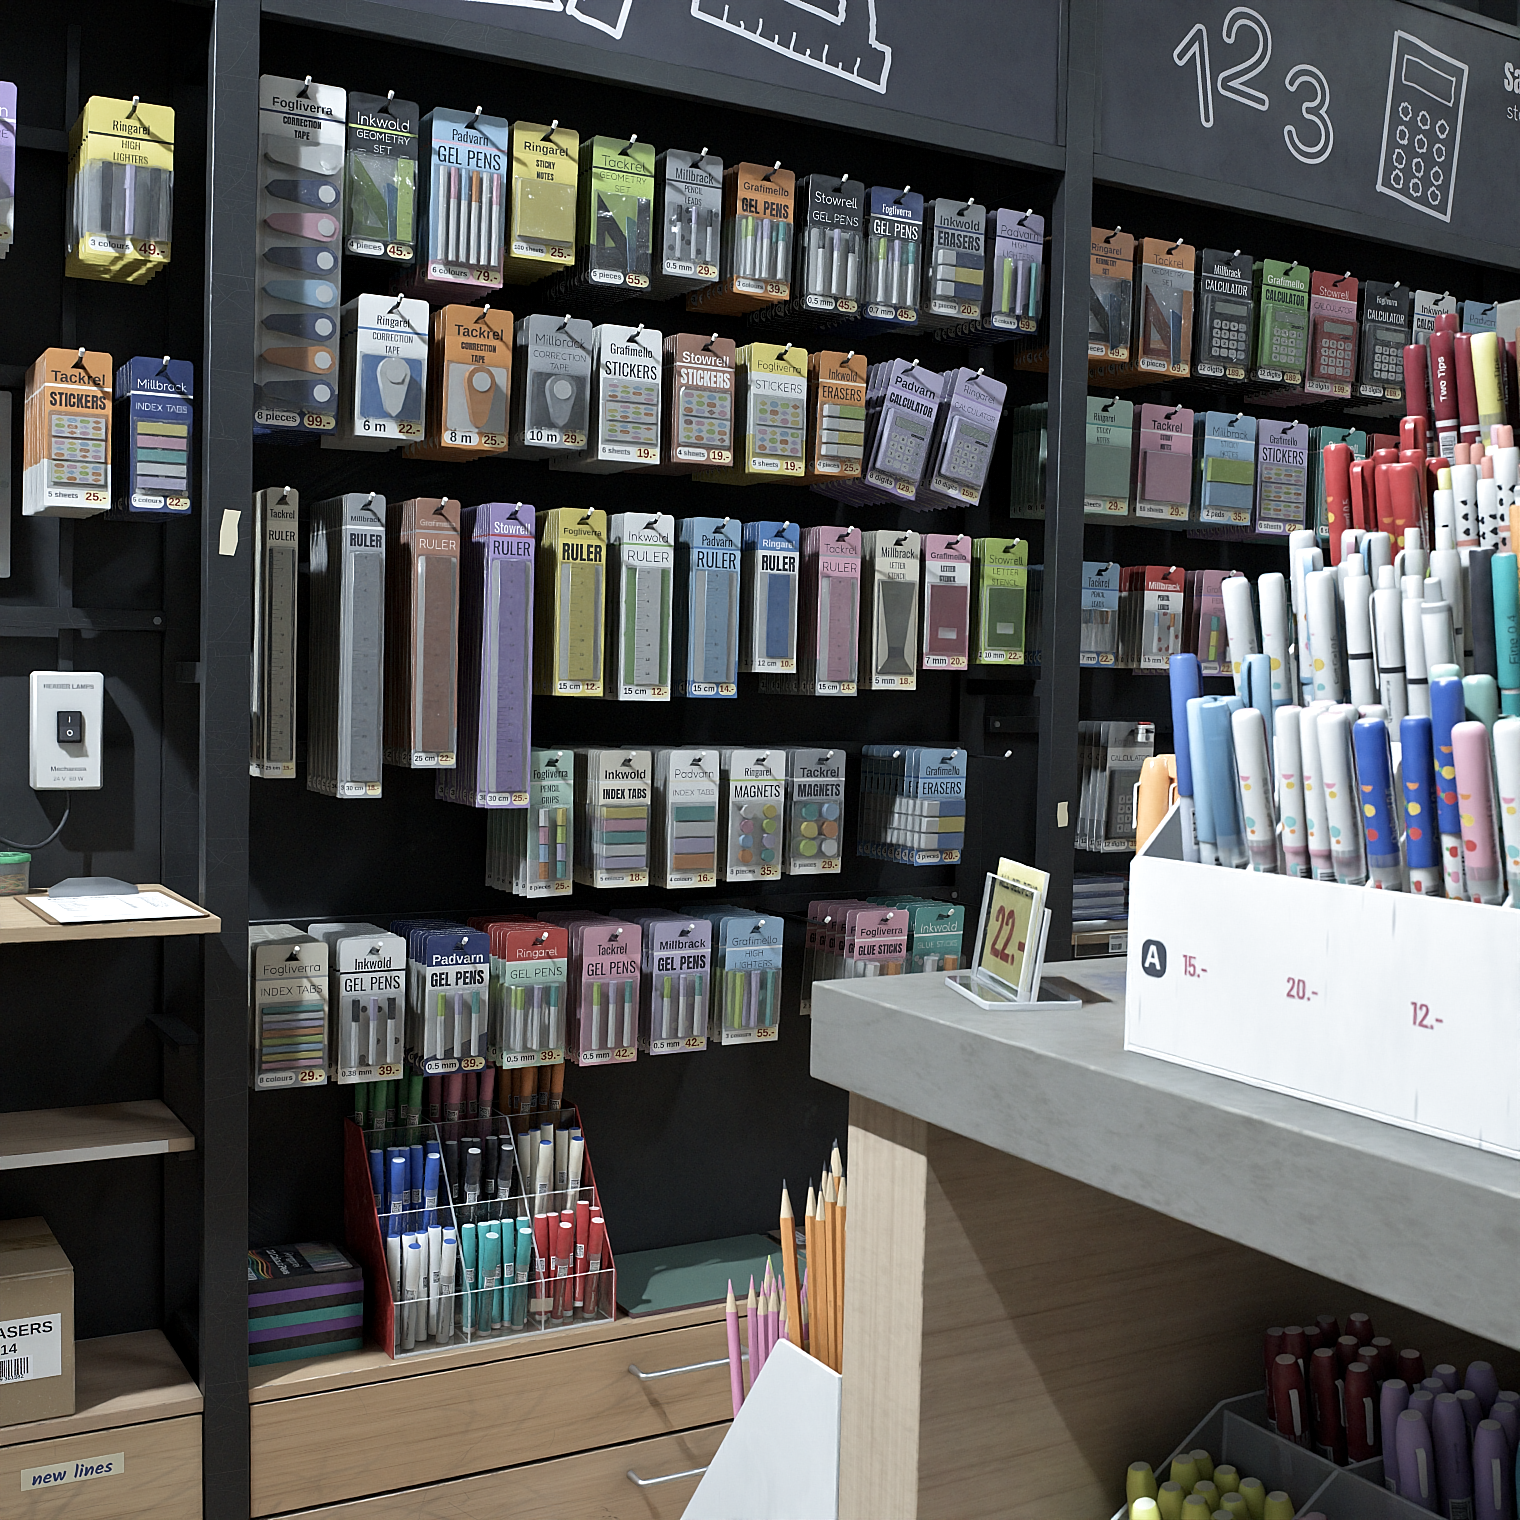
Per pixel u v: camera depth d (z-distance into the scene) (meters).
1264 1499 0.895
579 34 2.159
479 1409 2.185
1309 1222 0.628
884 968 2.510
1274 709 0.764
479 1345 2.194
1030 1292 0.897
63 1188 2.153
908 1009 0.849
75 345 2.110
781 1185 2.667
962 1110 0.808
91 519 2.130
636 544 2.279
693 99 2.252
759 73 2.286
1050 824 2.580
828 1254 0.968
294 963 2.076
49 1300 1.930
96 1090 2.167
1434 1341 1.056
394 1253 2.171
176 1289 2.212
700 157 2.274
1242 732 0.691
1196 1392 0.959
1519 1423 0.851
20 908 1.941
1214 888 0.718
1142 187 2.608
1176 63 2.635
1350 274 3.167
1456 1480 0.853
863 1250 0.908
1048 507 2.575
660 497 2.508
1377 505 0.775
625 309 2.466
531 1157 2.331
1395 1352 0.940
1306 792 0.675
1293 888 0.681
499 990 2.276
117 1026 2.176
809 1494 0.957
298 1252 2.215
